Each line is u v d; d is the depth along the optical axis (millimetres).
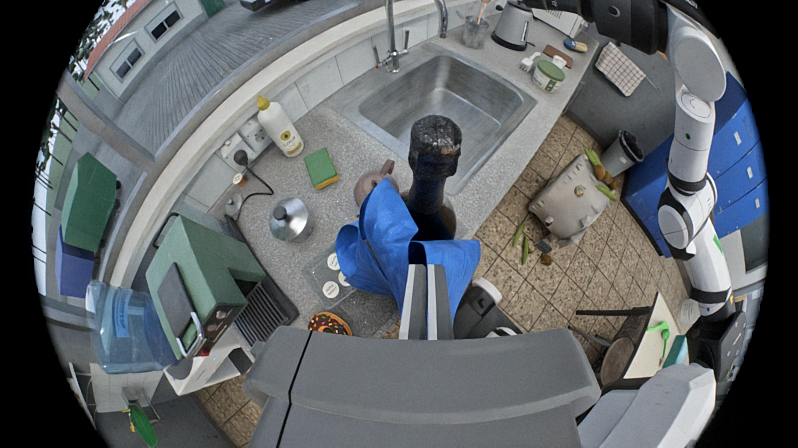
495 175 554
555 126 1716
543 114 624
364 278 360
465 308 1122
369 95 652
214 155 470
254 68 453
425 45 745
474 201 534
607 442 115
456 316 1112
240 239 475
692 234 126
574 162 1007
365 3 521
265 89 451
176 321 211
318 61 516
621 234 1377
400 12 544
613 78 1031
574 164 1000
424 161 160
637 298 1190
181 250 259
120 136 213
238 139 476
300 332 60
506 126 601
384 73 687
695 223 120
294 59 472
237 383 1132
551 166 1581
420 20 653
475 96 802
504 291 1317
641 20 53
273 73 459
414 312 83
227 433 948
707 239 105
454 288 201
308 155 549
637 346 506
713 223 100
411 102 831
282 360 50
